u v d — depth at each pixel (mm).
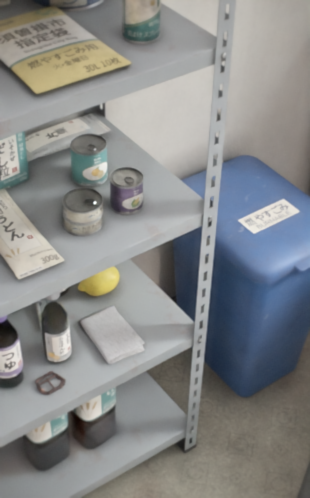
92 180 1646
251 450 2164
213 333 2249
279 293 2000
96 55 1298
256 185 2115
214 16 1923
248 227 1990
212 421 2232
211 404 2274
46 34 1340
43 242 1503
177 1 1828
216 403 2277
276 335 2143
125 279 1976
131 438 2065
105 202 1620
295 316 2140
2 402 1695
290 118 2330
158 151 2081
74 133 1741
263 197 2079
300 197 2088
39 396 1710
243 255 1926
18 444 2041
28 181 1665
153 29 1352
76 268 1479
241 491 2070
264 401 2286
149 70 1300
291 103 2293
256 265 1901
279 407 2271
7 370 1676
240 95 2144
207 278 1735
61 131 1740
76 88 1253
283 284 1983
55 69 1262
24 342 1820
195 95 2043
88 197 1544
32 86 1233
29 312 1888
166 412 2128
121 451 2035
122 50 1345
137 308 1906
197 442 2179
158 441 2060
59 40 1324
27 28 1358
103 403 1939
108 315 1869
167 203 1622
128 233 1553
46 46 1309
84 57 1290
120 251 1518
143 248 1553
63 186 1655
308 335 2474
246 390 2266
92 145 1628
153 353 1806
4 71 1288
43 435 1883
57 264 1485
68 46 1310
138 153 1745
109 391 1929
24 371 1758
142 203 1604
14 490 1942
